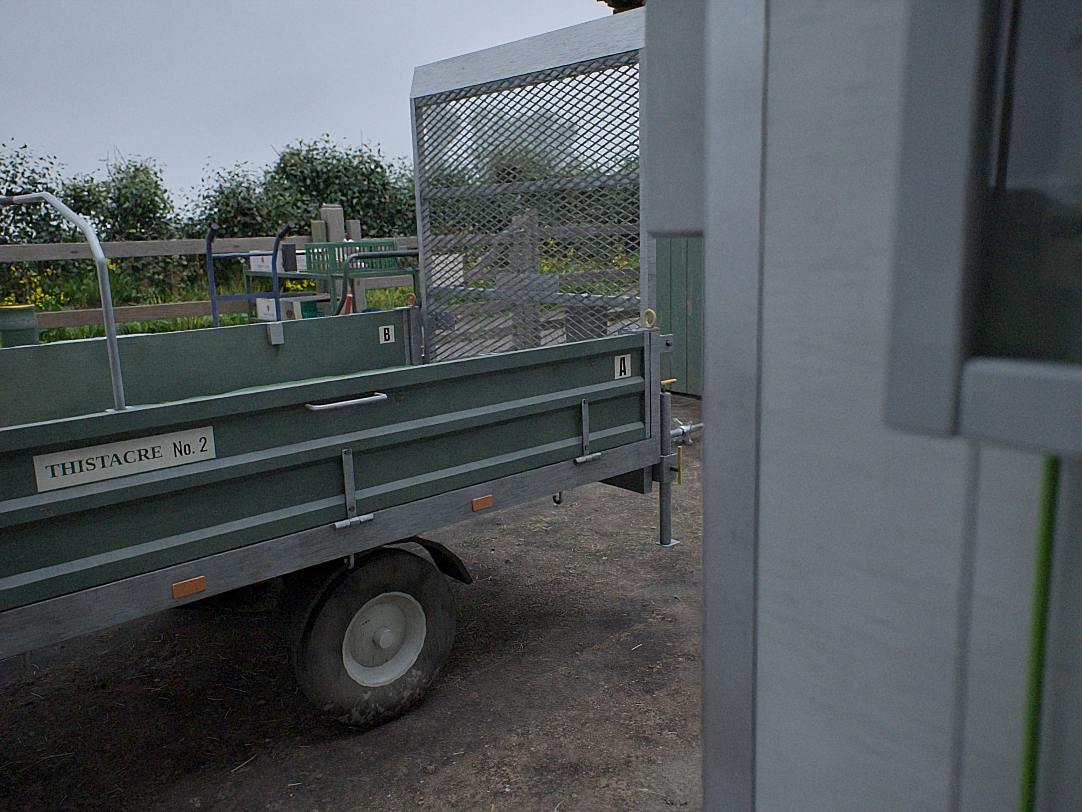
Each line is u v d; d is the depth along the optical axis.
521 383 2.219
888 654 0.560
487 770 1.942
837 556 0.576
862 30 0.511
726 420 0.623
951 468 0.511
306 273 5.093
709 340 0.624
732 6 0.570
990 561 0.503
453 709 2.191
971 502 0.506
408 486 2.019
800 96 0.546
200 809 1.854
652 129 0.654
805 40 0.538
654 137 0.654
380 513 1.979
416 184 3.306
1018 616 0.497
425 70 3.198
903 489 0.535
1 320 3.752
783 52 0.550
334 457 1.889
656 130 0.652
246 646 2.557
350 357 3.259
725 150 0.590
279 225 12.959
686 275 5.645
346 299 4.461
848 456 0.559
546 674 2.342
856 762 0.590
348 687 2.047
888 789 0.575
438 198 3.219
